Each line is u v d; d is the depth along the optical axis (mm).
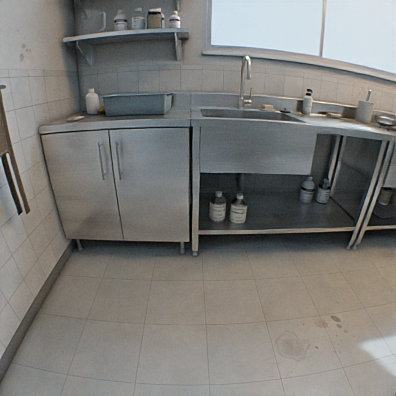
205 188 1944
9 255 895
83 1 1190
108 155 1190
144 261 1479
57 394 719
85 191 1283
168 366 881
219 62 1500
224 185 1934
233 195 1876
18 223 971
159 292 1257
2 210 862
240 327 1059
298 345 949
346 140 1687
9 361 786
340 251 1544
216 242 1667
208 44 1479
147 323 1074
